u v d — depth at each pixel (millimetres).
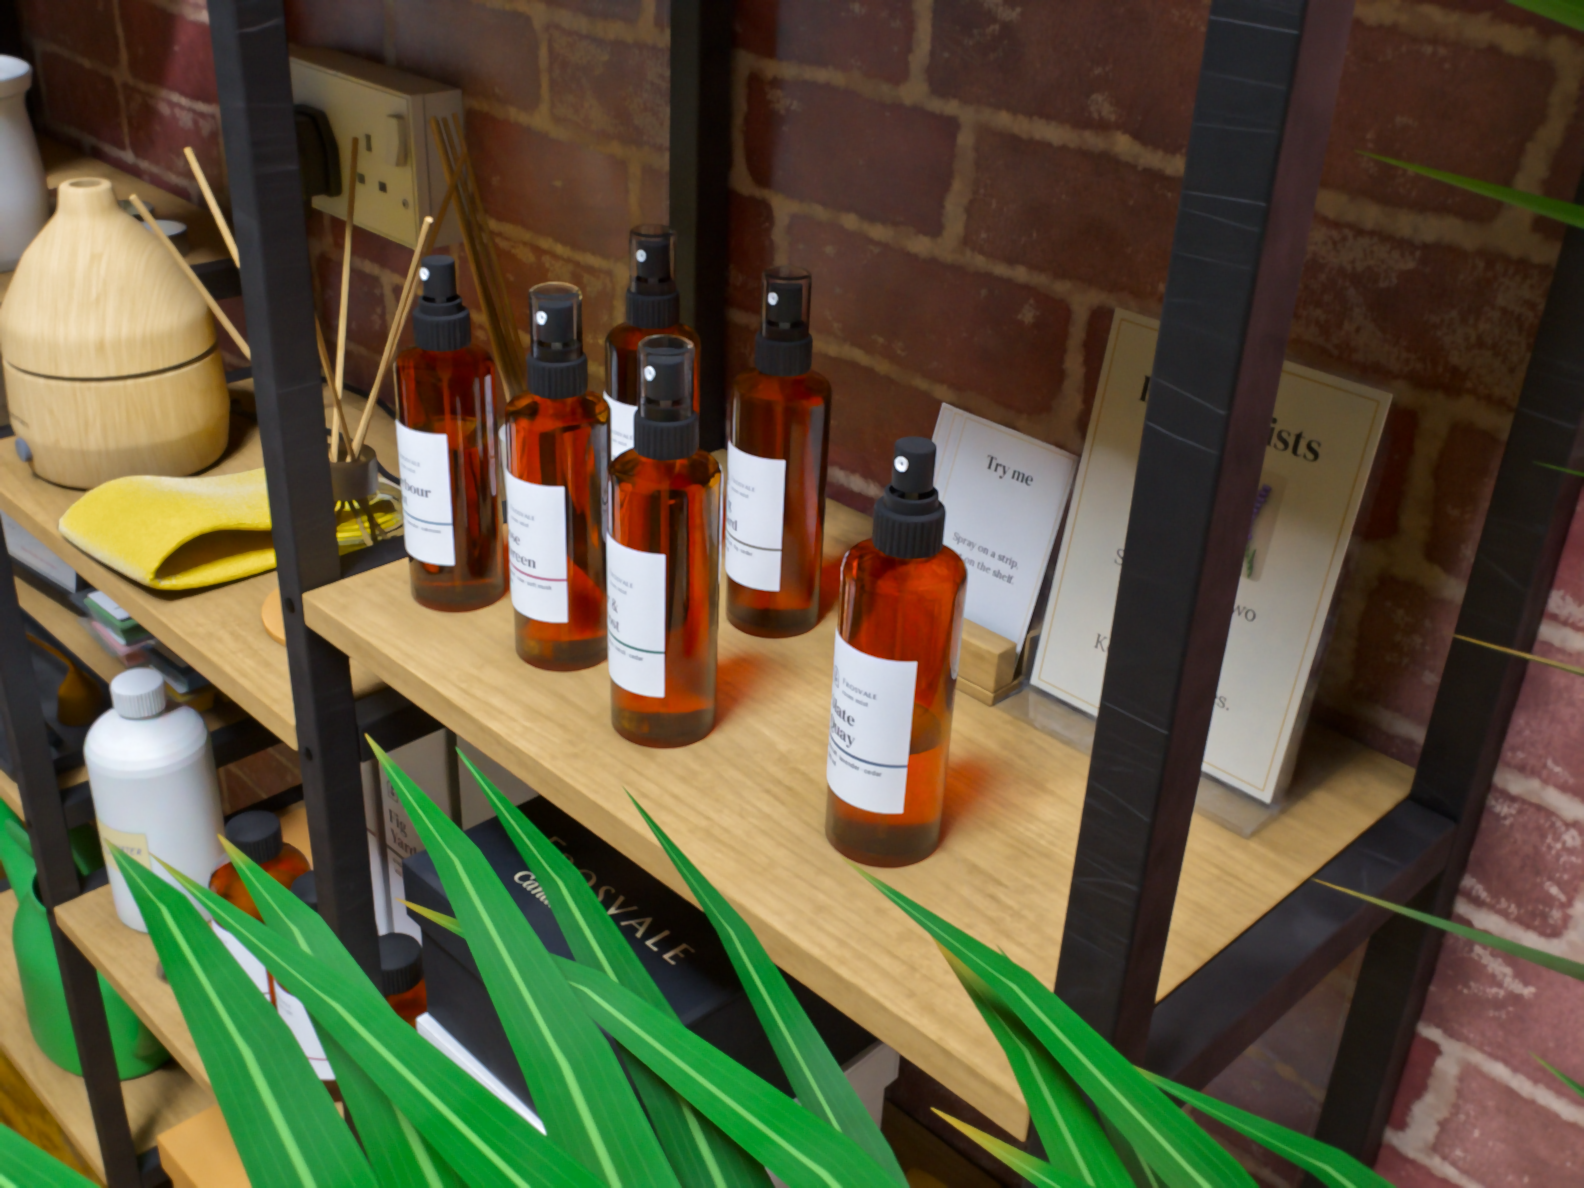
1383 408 509
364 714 730
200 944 269
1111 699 376
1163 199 600
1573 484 514
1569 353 490
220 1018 255
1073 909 407
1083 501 594
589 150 828
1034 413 676
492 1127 232
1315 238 563
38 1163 211
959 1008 475
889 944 498
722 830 544
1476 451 546
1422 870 556
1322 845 552
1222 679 567
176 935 271
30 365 877
